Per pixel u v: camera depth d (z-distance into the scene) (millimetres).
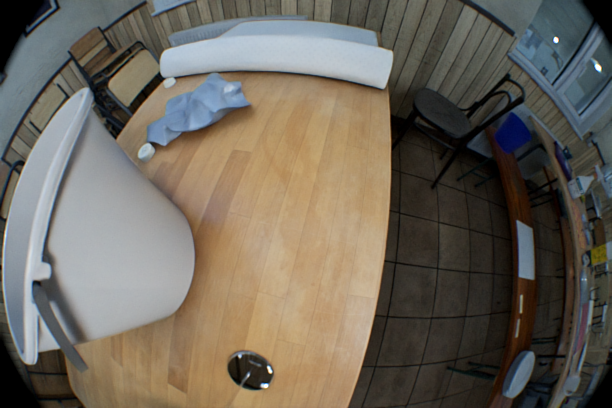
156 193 184
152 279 143
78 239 57
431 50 732
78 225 58
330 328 228
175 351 192
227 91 352
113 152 104
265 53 371
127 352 169
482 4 313
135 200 129
